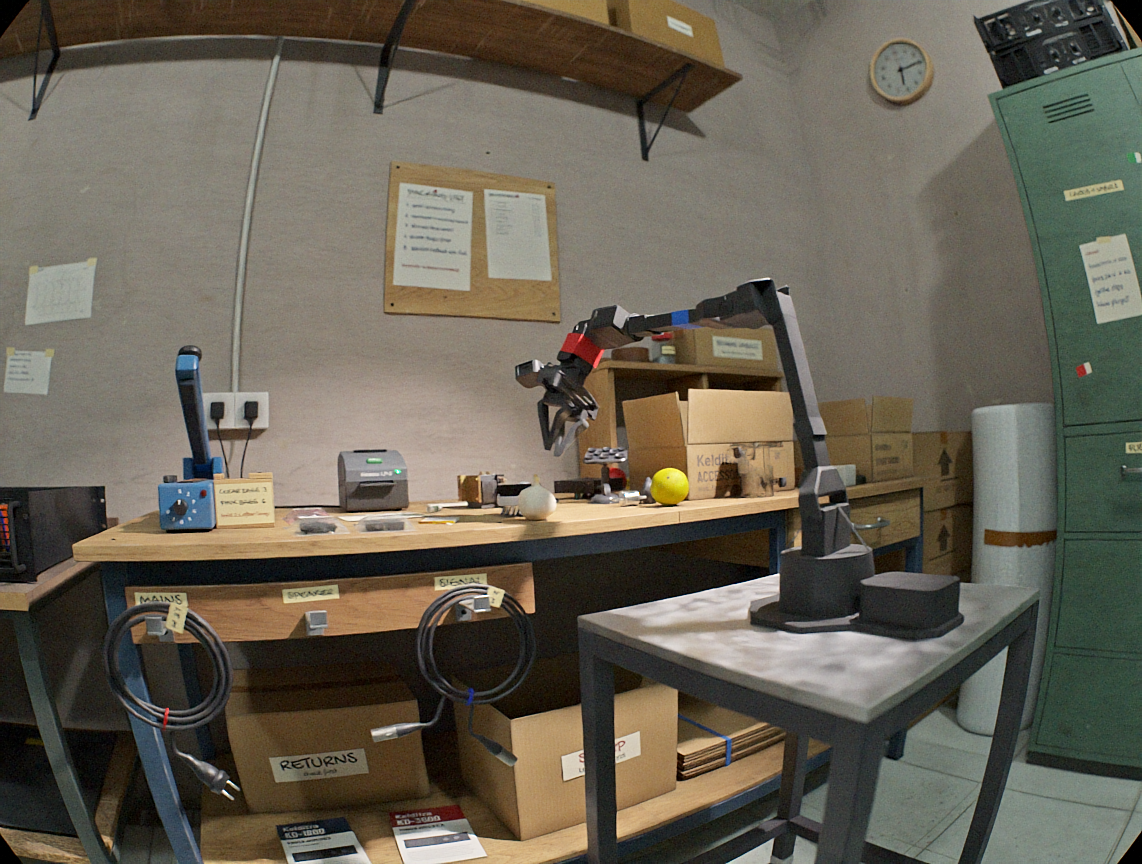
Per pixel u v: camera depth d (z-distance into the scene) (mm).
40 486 1137
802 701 500
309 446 1513
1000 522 1507
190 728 637
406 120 1665
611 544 1042
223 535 798
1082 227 1109
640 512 1055
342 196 1572
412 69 1674
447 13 1481
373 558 855
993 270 1795
